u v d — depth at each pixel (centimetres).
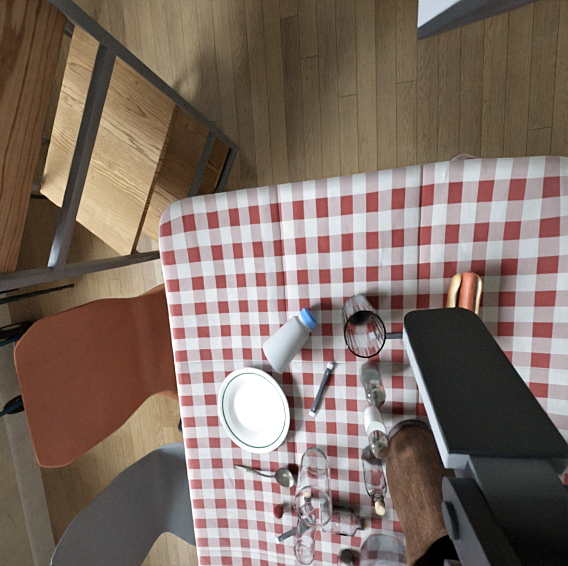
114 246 85.7
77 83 80.6
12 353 166.3
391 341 46.5
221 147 115.4
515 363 42.4
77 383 72.4
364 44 104.0
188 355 54.5
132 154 79.8
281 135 115.5
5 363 162.5
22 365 61.7
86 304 75.0
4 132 42.5
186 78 121.1
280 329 46.8
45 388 65.8
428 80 101.0
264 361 52.3
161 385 94.0
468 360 6.4
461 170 39.3
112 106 79.1
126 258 81.1
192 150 98.6
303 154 114.6
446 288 43.3
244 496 57.6
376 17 101.9
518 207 39.1
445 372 6.3
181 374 55.1
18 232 50.9
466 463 5.2
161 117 76.3
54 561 68.6
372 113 106.7
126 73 76.7
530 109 95.5
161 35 120.9
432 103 101.7
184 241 50.7
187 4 116.5
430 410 6.0
